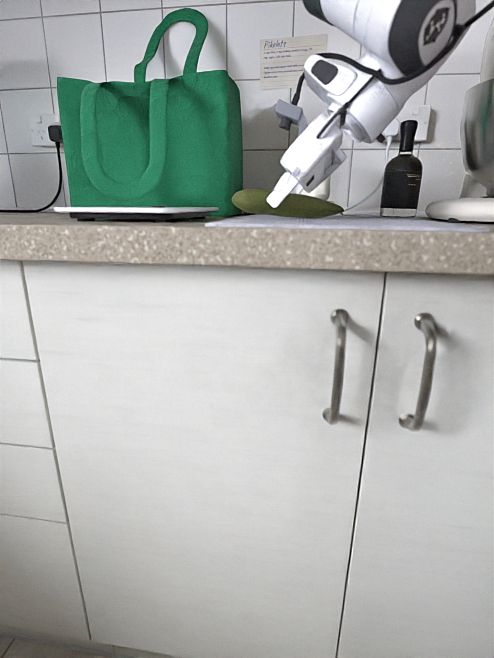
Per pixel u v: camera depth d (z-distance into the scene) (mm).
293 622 602
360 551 538
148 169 635
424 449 474
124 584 631
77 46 901
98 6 869
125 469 552
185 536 577
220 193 727
